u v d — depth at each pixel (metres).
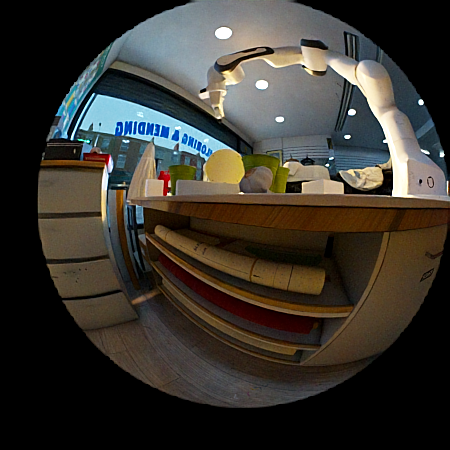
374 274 0.105
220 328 0.373
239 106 2.030
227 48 0.630
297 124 2.497
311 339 0.174
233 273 0.332
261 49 0.191
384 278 0.086
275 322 0.262
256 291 0.281
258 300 0.237
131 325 0.217
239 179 0.521
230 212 0.162
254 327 0.288
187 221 1.015
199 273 0.343
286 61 0.242
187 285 0.482
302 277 0.240
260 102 1.876
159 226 0.656
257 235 0.710
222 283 0.293
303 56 0.189
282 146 3.313
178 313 0.519
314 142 2.843
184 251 0.462
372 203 0.068
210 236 0.808
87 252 0.178
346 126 1.928
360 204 0.076
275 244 0.654
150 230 0.699
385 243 0.102
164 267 0.654
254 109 2.121
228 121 2.585
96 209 0.264
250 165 0.312
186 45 0.435
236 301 0.370
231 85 1.418
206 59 0.789
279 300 0.215
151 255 0.680
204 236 0.799
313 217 0.111
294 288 0.239
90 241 0.210
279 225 0.129
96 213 0.280
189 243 0.460
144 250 0.800
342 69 0.123
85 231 0.192
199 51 0.609
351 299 0.143
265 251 0.569
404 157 0.071
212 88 0.354
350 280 0.194
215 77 0.328
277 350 0.221
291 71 0.973
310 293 0.220
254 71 1.090
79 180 0.162
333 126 2.147
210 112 2.019
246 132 3.175
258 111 2.185
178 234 0.539
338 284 0.236
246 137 3.434
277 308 0.211
